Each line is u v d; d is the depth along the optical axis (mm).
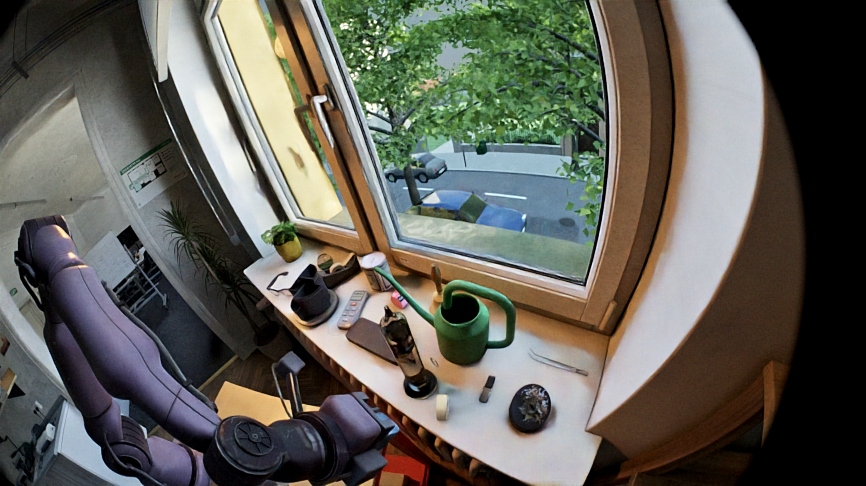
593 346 393
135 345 111
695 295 94
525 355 462
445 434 391
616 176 239
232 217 1334
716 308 61
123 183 988
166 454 207
